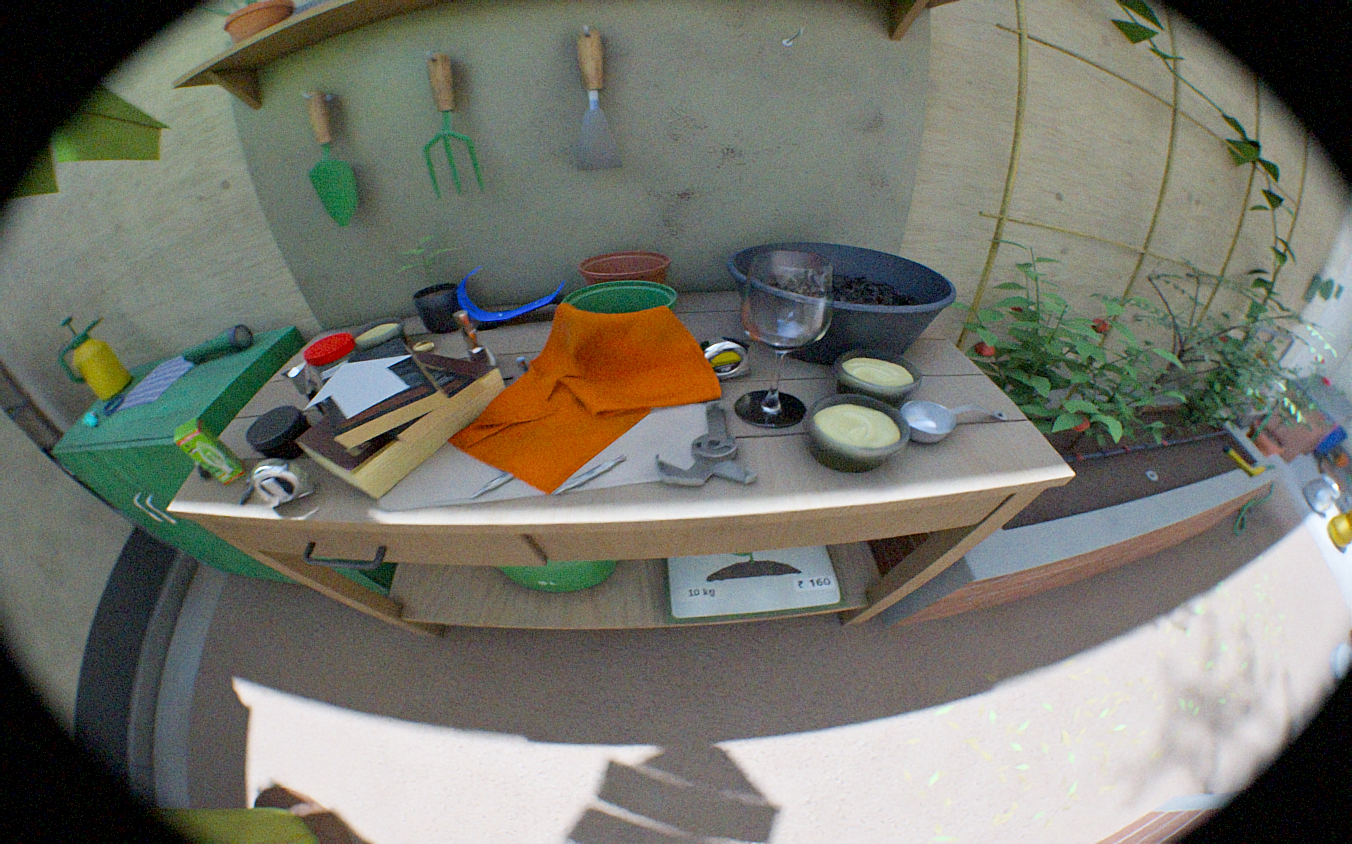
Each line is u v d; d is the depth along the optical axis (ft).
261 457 1.440
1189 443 2.992
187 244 1.664
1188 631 2.355
